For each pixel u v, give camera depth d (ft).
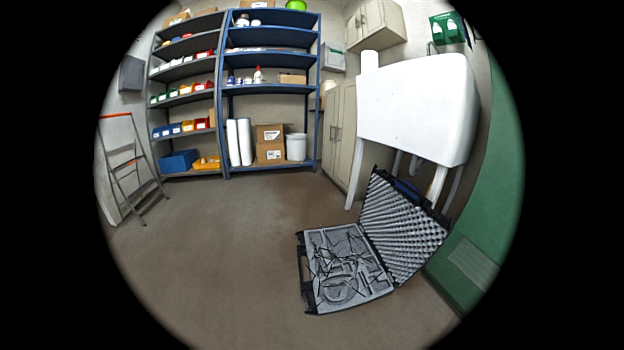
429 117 0.937
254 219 2.528
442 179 0.919
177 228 1.792
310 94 5.245
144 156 1.851
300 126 5.664
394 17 1.578
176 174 3.336
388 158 3.053
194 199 2.838
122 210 1.174
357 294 1.091
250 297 1.084
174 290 0.723
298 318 0.909
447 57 0.503
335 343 0.594
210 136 4.594
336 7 3.558
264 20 2.888
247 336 0.586
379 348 0.421
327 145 4.123
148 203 2.107
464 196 1.501
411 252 1.061
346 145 3.079
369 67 2.152
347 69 4.954
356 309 0.981
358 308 0.989
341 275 1.415
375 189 1.883
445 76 0.617
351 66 4.635
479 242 0.492
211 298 0.895
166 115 3.341
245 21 2.401
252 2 2.019
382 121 1.607
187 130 3.124
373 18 1.864
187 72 2.872
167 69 1.955
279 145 4.522
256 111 4.876
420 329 0.440
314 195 3.531
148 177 2.569
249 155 4.241
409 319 0.641
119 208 1.015
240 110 4.652
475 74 0.795
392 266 1.257
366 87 1.729
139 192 1.495
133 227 1.178
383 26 1.750
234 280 1.259
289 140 4.640
